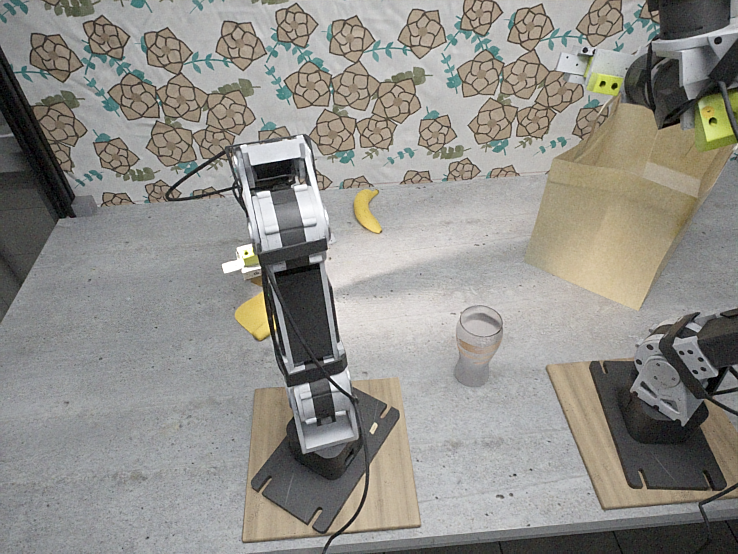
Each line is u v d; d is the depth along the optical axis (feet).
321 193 4.173
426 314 3.207
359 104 3.728
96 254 3.732
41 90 3.495
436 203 4.021
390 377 2.884
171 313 3.291
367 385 2.810
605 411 2.620
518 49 3.542
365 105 3.736
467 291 3.335
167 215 4.036
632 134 3.617
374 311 3.240
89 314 3.311
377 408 2.669
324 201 4.093
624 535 4.469
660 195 2.727
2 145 4.198
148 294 3.421
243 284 3.456
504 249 3.611
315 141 3.902
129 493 2.466
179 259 3.660
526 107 3.839
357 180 4.164
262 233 1.707
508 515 2.331
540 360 2.929
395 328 3.135
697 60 1.596
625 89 2.017
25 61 3.361
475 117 3.864
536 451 2.543
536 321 3.135
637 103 2.047
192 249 3.733
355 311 3.246
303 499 2.347
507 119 3.894
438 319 3.174
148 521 2.369
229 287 3.440
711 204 3.887
